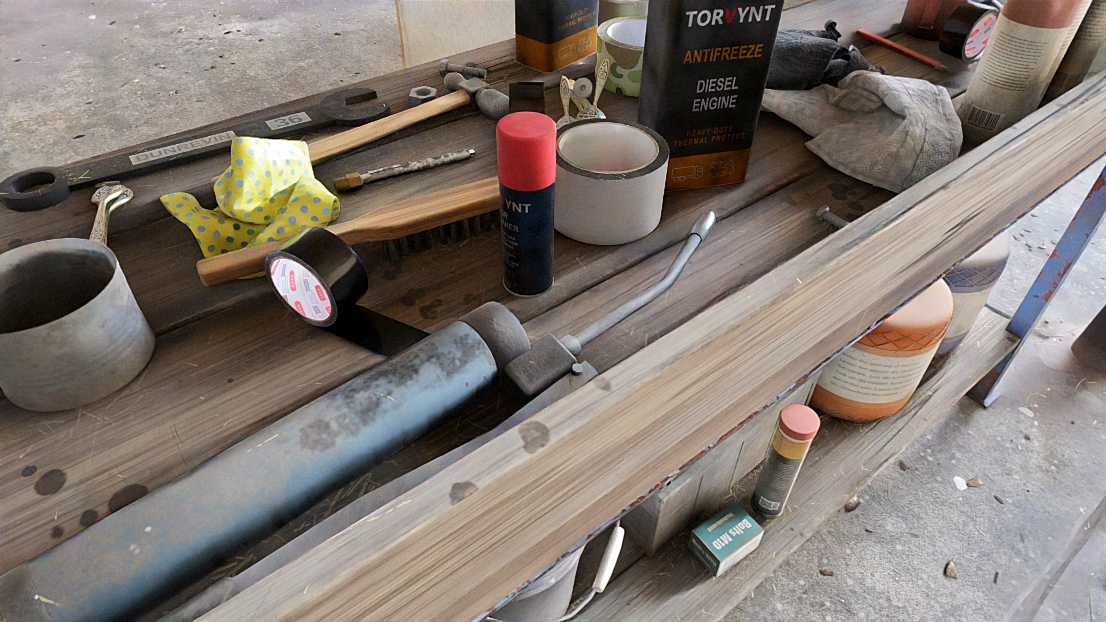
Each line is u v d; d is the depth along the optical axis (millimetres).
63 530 423
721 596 1076
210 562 379
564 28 899
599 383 397
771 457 1094
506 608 887
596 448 401
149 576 359
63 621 338
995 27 736
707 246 644
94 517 430
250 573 376
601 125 670
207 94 2767
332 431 415
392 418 433
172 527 367
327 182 716
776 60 838
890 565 1334
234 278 562
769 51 635
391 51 3109
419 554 340
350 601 324
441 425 486
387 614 351
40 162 2369
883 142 713
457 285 598
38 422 483
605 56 862
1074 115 674
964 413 1615
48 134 2511
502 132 497
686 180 706
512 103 718
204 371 521
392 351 537
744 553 1113
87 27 3261
